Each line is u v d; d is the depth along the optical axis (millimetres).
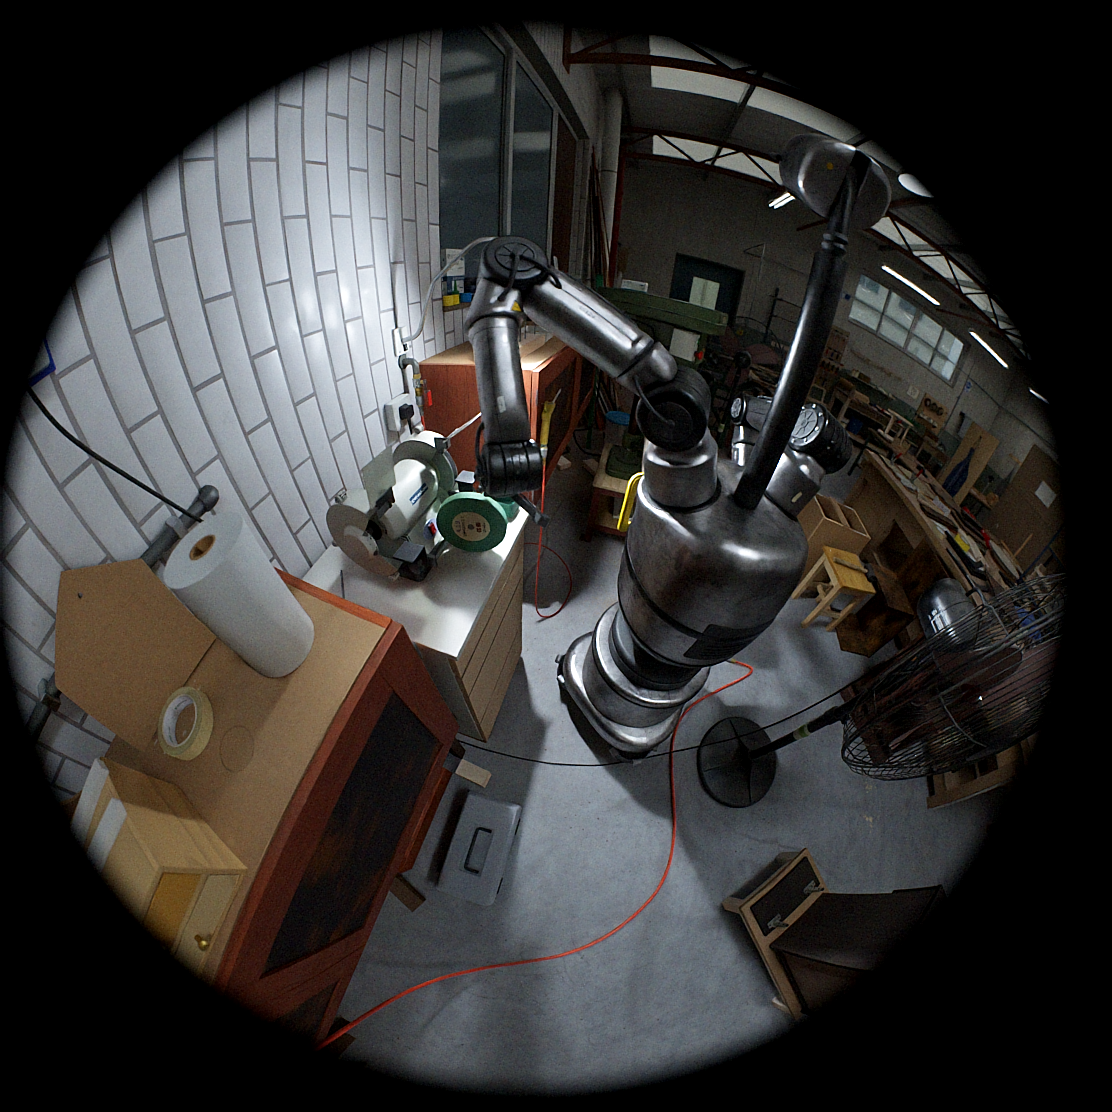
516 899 765
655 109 1218
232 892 152
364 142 310
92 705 167
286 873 213
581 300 372
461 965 567
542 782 1082
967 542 1061
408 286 707
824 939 320
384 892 475
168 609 308
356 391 703
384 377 781
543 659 1449
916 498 1451
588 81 856
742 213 2686
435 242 710
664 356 399
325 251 424
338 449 711
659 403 424
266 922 160
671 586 555
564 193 1650
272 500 558
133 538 274
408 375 876
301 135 196
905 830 638
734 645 576
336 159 294
